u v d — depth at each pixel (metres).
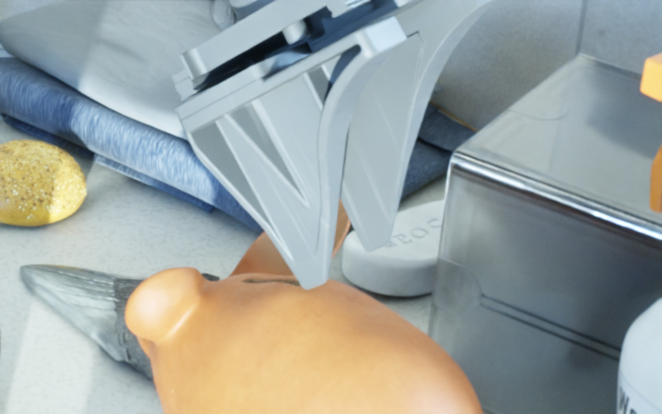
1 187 1.014
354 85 0.595
